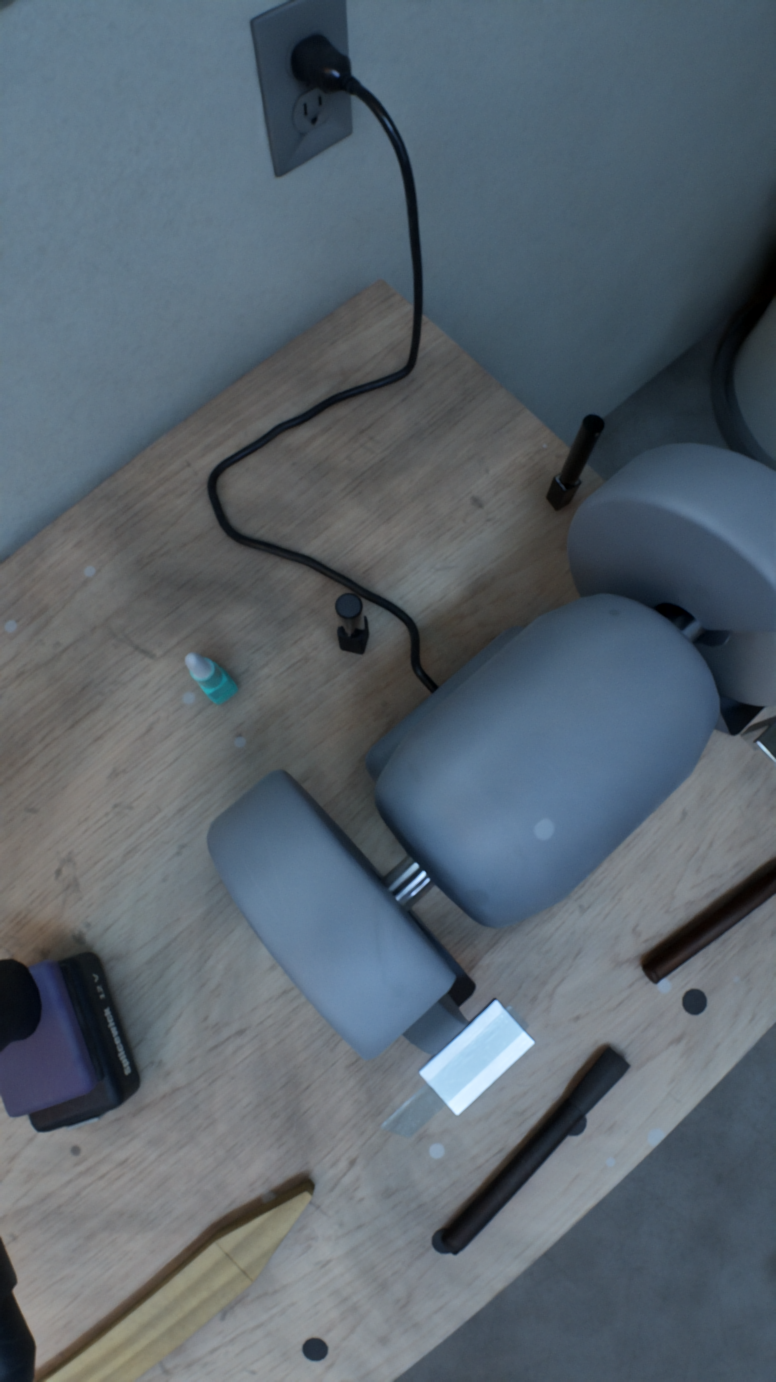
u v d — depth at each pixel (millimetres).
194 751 526
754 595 340
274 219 498
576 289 948
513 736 342
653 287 1142
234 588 552
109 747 526
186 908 503
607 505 388
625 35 568
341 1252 455
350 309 606
